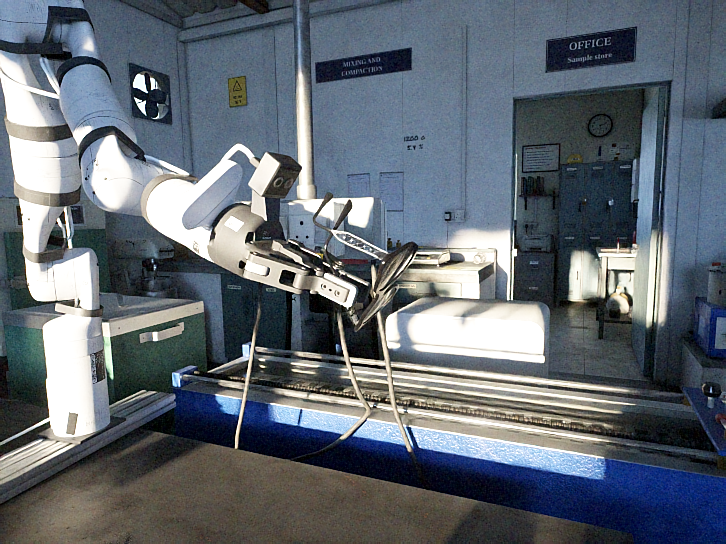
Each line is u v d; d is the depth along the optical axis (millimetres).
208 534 649
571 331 4986
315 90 4195
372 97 3999
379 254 410
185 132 4721
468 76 3679
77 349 854
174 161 4622
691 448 789
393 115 3947
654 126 3480
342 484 764
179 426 1182
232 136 4592
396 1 3825
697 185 3185
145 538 643
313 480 777
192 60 4668
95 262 871
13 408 1098
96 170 565
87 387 870
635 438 819
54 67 3547
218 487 762
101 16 3878
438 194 3880
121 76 4063
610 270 6042
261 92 4409
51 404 871
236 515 689
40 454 817
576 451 824
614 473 801
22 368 1493
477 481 897
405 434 914
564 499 838
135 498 736
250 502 720
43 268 815
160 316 1478
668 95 3256
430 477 934
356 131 4091
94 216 3147
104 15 3901
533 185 6566
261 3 4185
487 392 1142
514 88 3561
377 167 4056
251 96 4456
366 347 3909
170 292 3711
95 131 587
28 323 1453
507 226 3700
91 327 868
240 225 506
